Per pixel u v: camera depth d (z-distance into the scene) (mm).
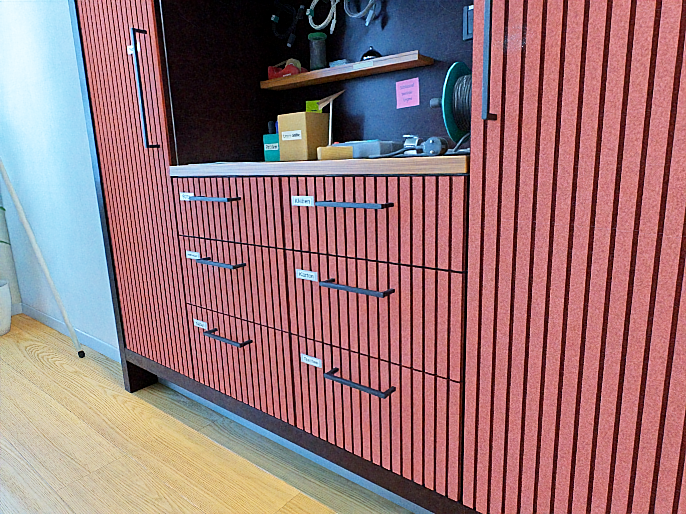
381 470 1059
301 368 1168
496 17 721
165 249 1478
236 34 1504
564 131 690
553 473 808
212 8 1425
